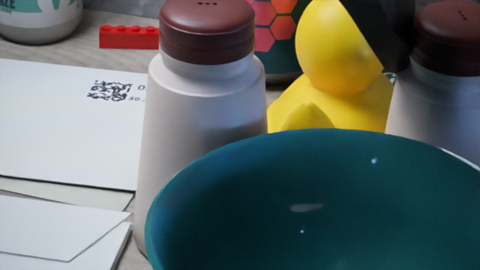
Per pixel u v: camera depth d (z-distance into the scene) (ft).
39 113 2.195
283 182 1.748
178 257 1.617
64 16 2.406
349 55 1.921
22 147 2.102
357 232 1.767
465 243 1.687
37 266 1.827
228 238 1.716
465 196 1.689
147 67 2.359
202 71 1.723
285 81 2.305
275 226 1.754
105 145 2.115
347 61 1.924
